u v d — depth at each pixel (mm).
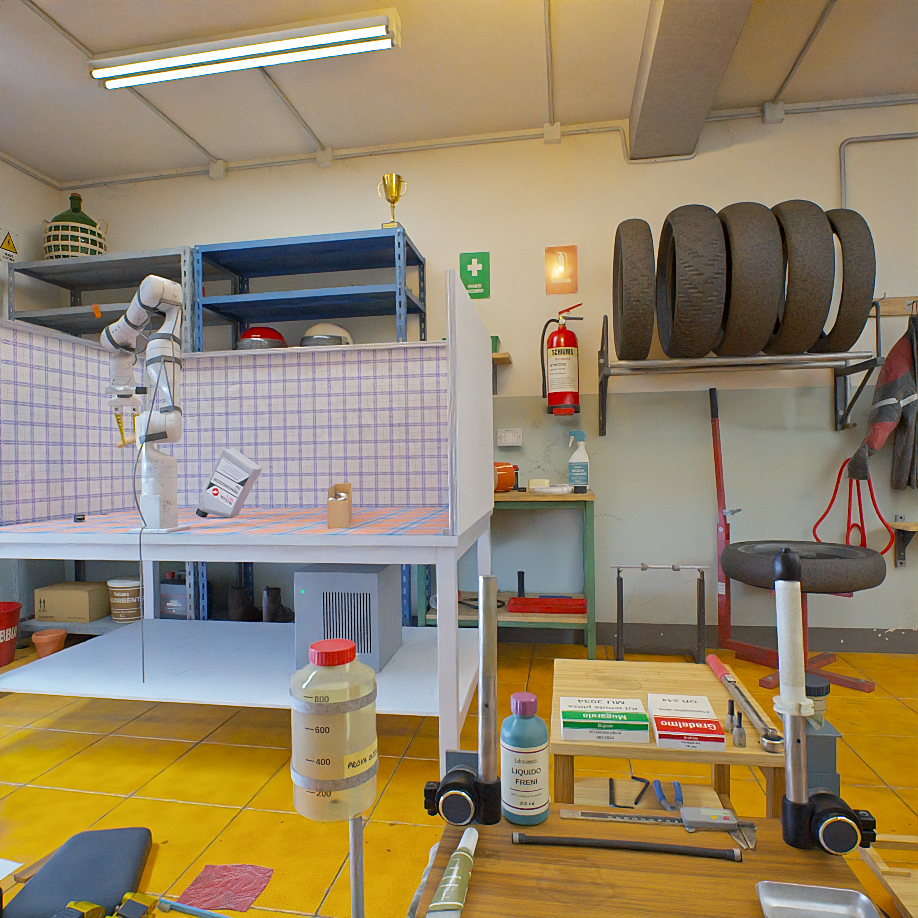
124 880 1252
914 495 2737
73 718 2188
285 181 3249
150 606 2665
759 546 2732
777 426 2837
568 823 772
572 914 614
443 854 714
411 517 2084
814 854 697
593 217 2975
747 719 973
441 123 2963
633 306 2391
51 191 3431
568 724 915
